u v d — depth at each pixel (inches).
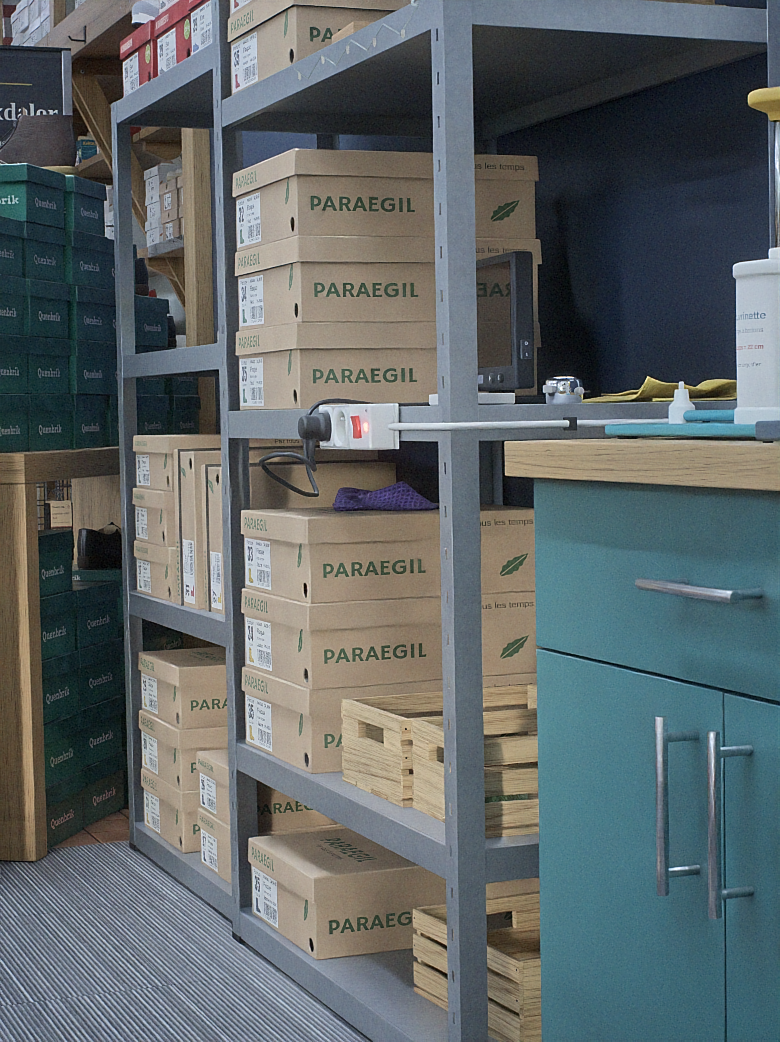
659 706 75.88
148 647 180.52
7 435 148.23
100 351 165.00
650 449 73.09
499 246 114.38
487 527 114.96
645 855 77.31
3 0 307.68
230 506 123.52
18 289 149.82
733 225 104.80
